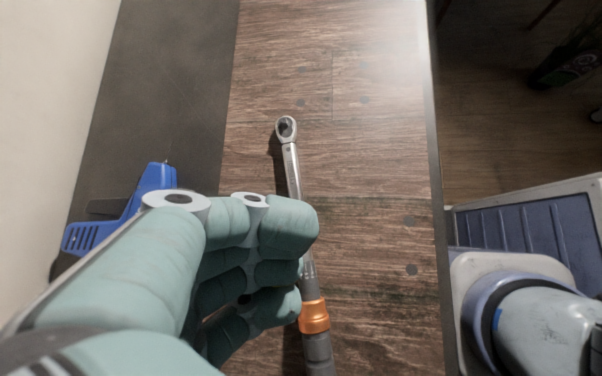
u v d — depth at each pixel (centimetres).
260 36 30.0
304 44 28.7
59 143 28.4
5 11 23.5
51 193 27.6
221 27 31.5
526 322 32.2
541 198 50.1
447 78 117.3
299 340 21.8
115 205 25.9
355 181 24.1
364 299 21.6
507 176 103.4
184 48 31.8
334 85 26.8
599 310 28.8
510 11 119.5
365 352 20.7
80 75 30.6
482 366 40.5
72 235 25.3
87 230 25.1
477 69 115.8
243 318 10.3
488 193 103.1
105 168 29.6
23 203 25.1
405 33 26.8
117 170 29.3
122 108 31.3
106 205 26.1
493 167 105.1
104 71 33.3
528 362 30.8
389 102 25.3
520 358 31.7
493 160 105.7
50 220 27.5
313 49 28.3
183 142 28.6
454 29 122.4
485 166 105.7
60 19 28.3
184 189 27.2
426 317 20.5
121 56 33.4
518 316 33.3
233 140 27.4
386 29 27.3
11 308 24.2
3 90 23.5
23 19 24.9
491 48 117.0
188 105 29.7
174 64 31.5
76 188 29.7
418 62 25.8
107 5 34.2
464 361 41.3
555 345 29.2
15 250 24.5
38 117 26.3
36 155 26.2
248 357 22.1
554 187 47.2
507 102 110.1
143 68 32.2
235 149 27.1
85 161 30.4
